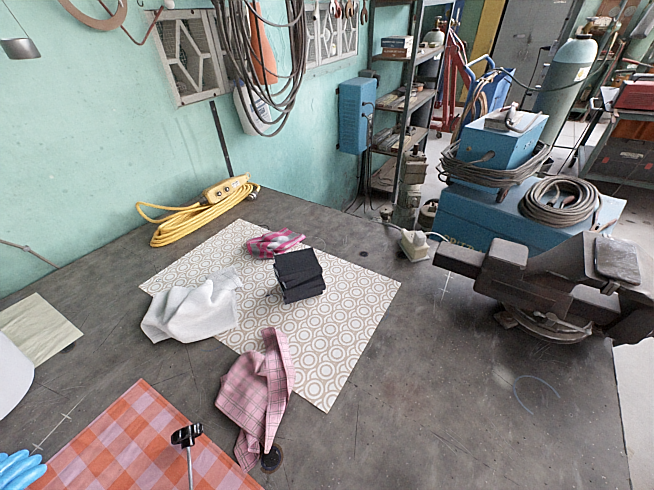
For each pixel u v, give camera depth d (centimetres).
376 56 245.5
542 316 75.7
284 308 88.9
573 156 353.1
